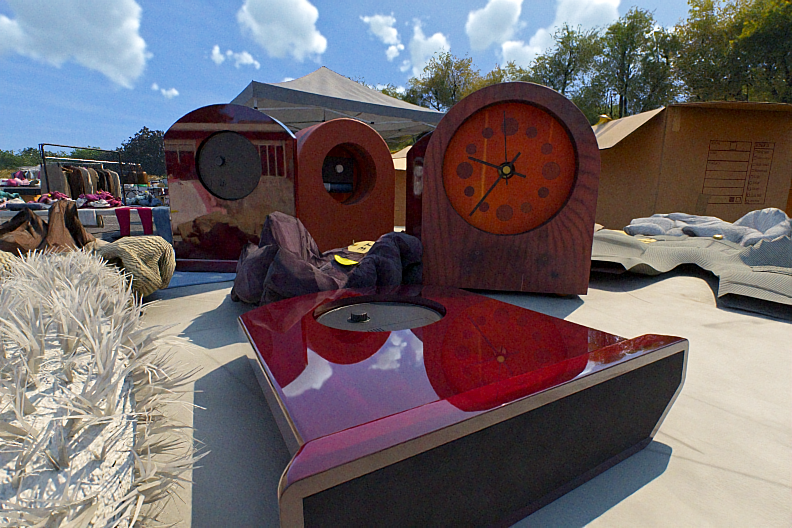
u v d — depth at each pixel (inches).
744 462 6.00
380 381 5.51
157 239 12.46
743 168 60.11
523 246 14.83
